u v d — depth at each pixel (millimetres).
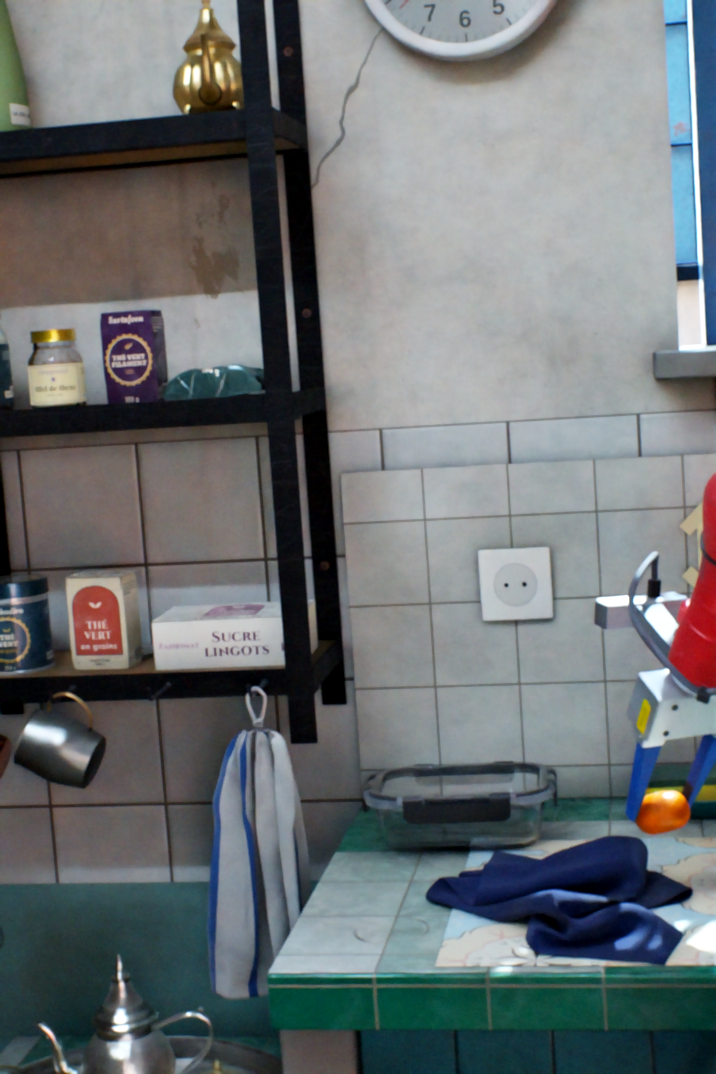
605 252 1879
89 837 2070
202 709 2025
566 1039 1467
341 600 1979
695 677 1455
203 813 2041
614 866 1589
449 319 1917
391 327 1929
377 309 1929
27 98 1871
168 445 1990
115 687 1838
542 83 1867
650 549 1900
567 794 1952
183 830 2048
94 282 1980
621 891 1596
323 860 2024
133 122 1756
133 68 1940
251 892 1786
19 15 1954
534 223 1888
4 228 1990
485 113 1881
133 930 2076
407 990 1448
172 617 1878
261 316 1756
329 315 1939
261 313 1756
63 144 1771
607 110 1859
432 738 1970
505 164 1885
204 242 1952
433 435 1937
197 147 1820
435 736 1969
